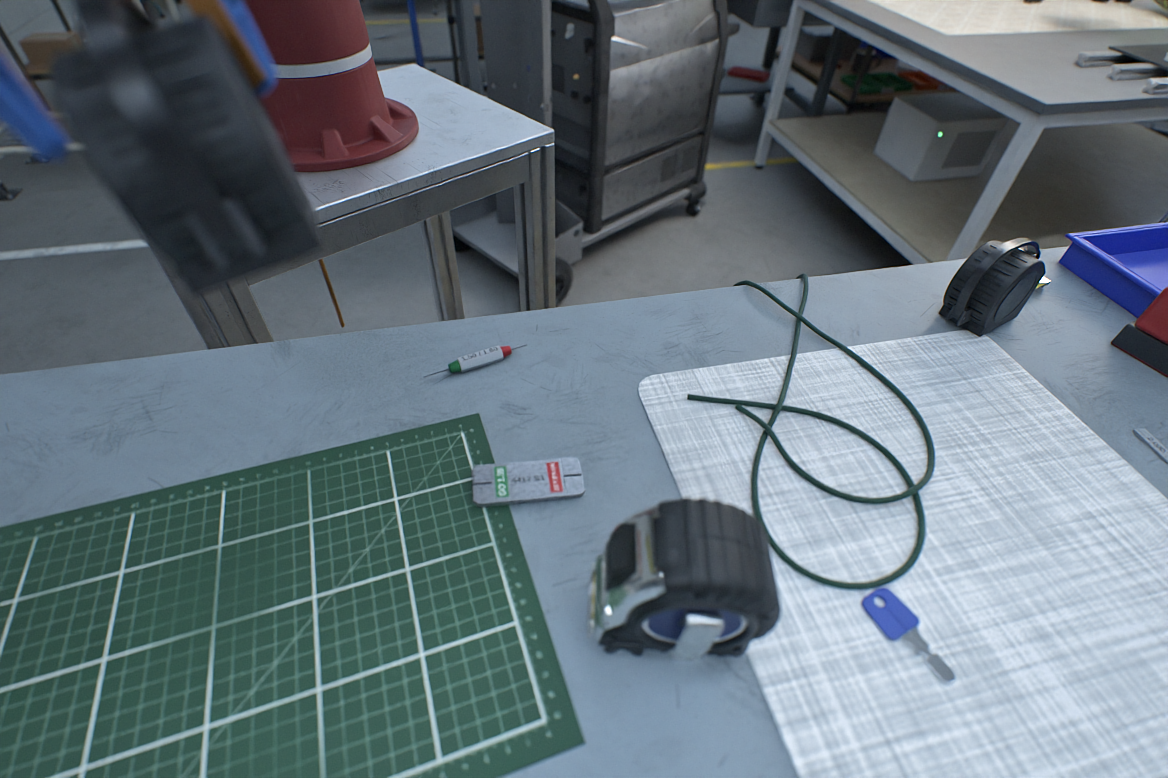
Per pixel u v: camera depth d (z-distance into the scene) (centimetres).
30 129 14.3
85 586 31.7
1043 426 42.1
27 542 33.5
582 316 49.9
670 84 192.6
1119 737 27.9
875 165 229.5
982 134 212.5
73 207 235.9
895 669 29.9
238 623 30.5
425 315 192.8
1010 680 29.7
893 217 200.5
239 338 58.2
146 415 40.8
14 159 264.5
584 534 35.1
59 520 34.5
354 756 26.5
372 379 43.9
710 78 205.5
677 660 30.1
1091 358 47.8
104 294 196.2
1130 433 42.0
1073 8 210.7
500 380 44.2
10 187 246.2
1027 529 36.0
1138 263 57.5
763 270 216.8
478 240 202.7
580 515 36.0
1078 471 39.3
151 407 41.3
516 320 49.3
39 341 178.9
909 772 26.7
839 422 41.3
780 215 246.3
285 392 42.7
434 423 40.6
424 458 38.5
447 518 35.3
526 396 43.1
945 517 36.4
